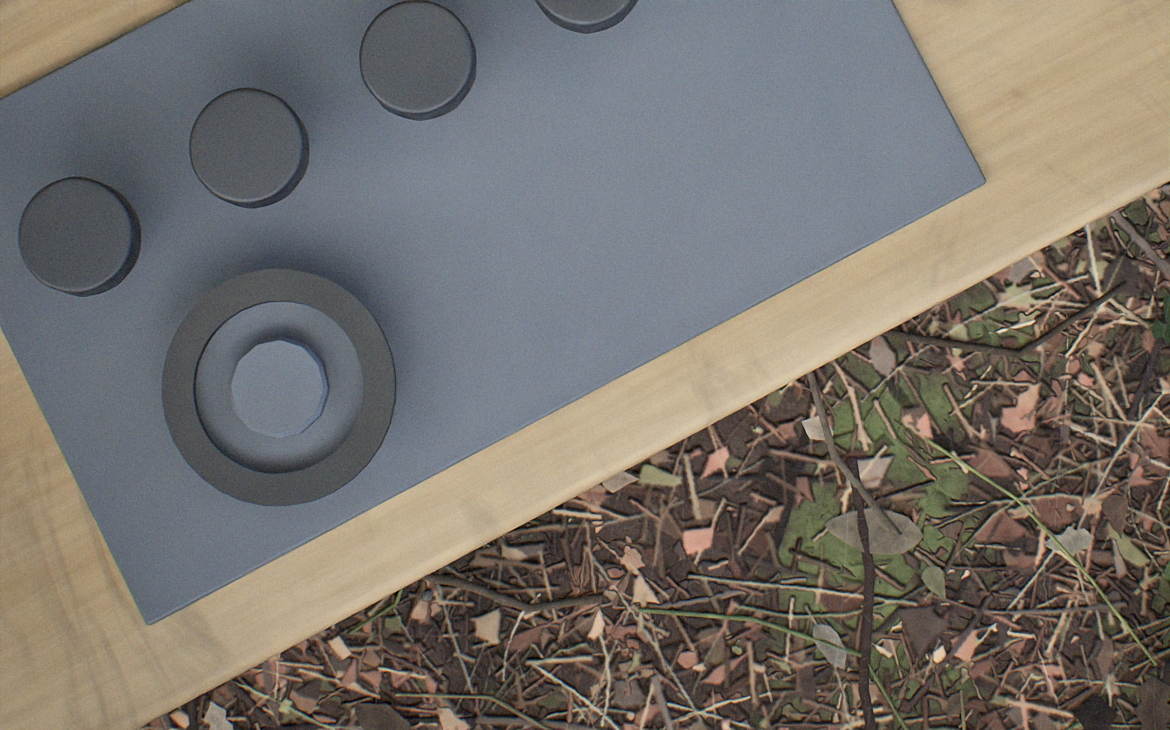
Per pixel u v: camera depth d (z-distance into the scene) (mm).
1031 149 838
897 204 833
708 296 831
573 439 831
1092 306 1591
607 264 832
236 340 820
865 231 832
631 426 831
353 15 838
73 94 836
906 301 834
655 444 831
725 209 833
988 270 836
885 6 838
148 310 830
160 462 826
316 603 827
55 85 837
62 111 836
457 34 805
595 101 836
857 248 832
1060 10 842
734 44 837
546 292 831
